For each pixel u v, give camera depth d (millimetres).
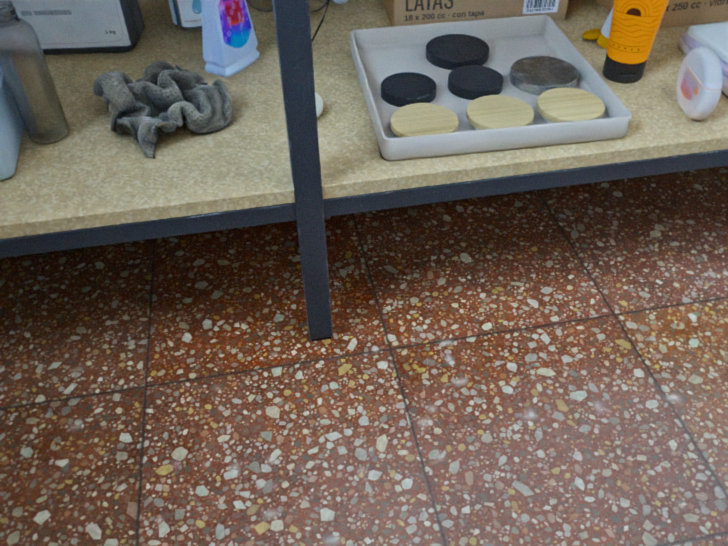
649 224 1058
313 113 669
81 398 832
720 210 1080
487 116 797
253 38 933
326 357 873
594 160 781
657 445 773
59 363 872
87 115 849
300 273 988
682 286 958
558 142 780
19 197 727
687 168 814
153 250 1029
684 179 1142
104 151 789
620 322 910
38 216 703
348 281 974
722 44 887
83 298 957
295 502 728
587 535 698
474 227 1058
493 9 1007
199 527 710
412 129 779
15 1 915
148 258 1016
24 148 796
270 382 845
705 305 930
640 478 743
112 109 774
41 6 921
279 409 816
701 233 1040
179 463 765
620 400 818
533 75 873
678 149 793
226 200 724
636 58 865
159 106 833
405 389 835
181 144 798
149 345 892
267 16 1060
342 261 1005
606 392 827
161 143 800
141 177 751
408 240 1038
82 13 930
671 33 996
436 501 727
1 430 800
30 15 929
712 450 767
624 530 701
